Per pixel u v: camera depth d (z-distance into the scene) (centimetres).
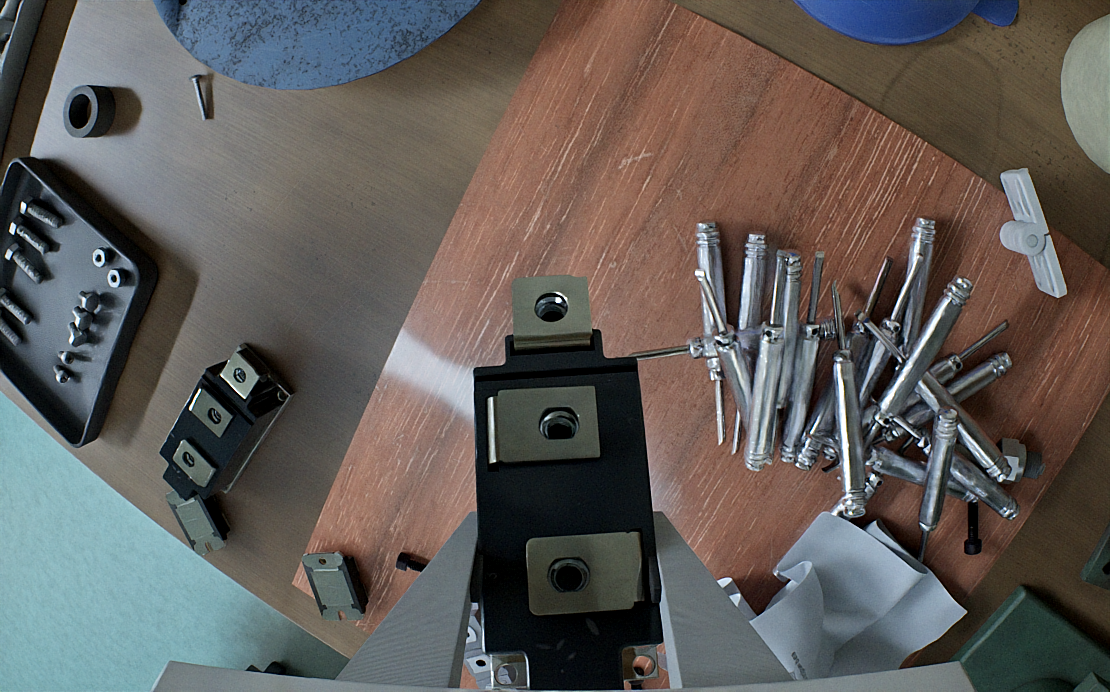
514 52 37.5
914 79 33.1
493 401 19.5
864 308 35.9
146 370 47.2
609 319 39.1
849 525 36.9
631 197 37.6
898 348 34.9
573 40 36.6
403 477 43.8
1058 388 34.1
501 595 17.9
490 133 38.7
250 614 165.6
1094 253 32.4
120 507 169.5
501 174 38.9
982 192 33.3
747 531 39.7
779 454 37.7
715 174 36.4
